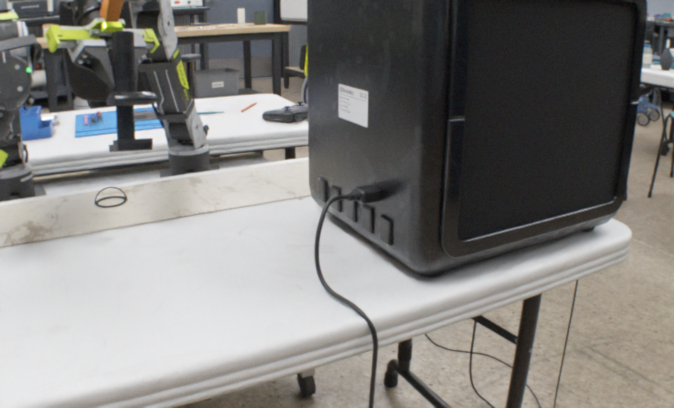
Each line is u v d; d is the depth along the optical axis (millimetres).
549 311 1818
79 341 567
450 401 1405
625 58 744
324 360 614
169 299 661
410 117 638
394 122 668
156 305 646
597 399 1381
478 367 1541
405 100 641
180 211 927
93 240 818
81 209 930
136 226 873
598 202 800
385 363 1567
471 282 708
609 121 762
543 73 672
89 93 2614
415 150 642
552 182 736
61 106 5433
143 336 584
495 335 1693
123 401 513
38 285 679
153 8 2417
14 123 1034
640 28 733
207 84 4272
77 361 534
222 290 685
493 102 646
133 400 517
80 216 900
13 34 702
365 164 742
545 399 1396
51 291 666
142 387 518
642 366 1503
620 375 1471
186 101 1194
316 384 1475
